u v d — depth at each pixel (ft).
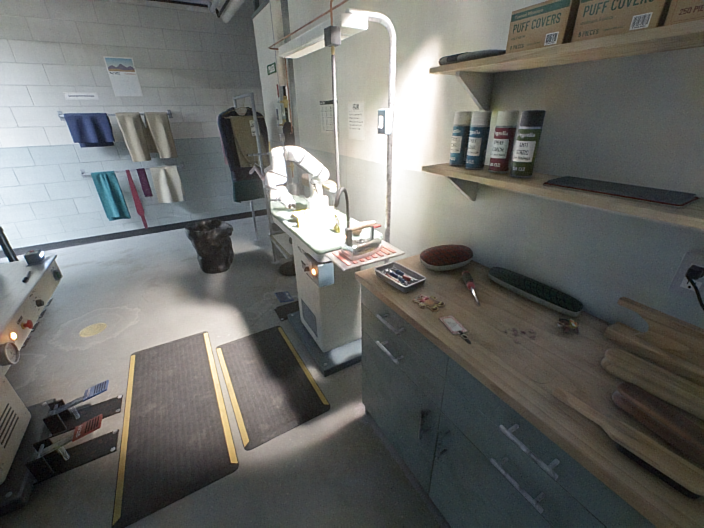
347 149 7.178
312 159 5.922
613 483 1.910
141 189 13.660
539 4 2.669
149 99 12.688
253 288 9.750
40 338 7.723
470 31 3.881
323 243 5.208
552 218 3.537
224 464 4.828
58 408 5.424
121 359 7.005
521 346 2.963
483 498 3.150
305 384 6.218
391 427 4.668
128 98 12.359
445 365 3.192
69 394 6.146
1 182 11.463
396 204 6.031
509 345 2.979
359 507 4.303
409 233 5.886
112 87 12.013
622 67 2.724
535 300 3.562
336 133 4.328
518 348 2.939
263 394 6.018
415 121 5.071
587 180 2.887
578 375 2.630
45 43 10.772
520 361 2.788
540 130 3.082
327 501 4.376
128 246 13.079
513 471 2.705
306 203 7.525
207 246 10.314
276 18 6.951
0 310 4.270
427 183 5.159
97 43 11.388
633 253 2.960
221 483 4.614
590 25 2.402
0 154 11.196
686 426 2.047
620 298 2.930
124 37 11.679
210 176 14.824
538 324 3.260
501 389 2.523
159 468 4.791
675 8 1.976
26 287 4.837
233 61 13.626
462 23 3.950
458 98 4.258
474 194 4.327
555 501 2.394
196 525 4.147
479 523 3.306
